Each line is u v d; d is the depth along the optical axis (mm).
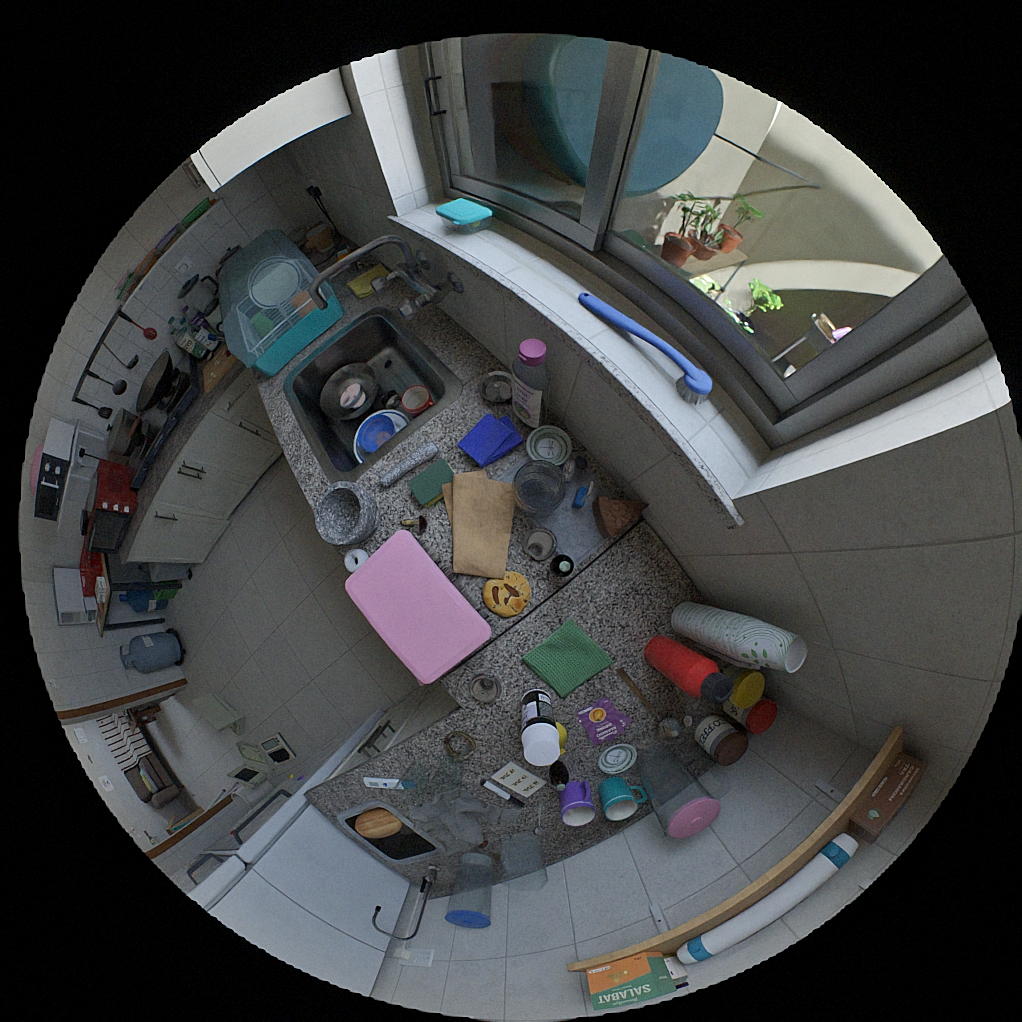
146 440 693
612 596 620
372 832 491
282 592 1446
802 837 186
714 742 529
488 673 601
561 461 622
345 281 715
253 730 1329
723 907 110
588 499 638
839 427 210
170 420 725
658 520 592
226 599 1429
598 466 648
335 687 1395
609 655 607
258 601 1436
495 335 586
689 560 580
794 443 297
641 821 504
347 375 798
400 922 342
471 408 659
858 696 242
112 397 475
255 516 1490
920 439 83
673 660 480
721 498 348
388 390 840
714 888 209
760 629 352
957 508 64
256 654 1398
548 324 386
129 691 707
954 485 63
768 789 351
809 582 282
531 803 562
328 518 560
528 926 289
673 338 373
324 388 761
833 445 201
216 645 1390
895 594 151
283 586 1449
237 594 1436
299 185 514
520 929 284
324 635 1426
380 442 811
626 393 371
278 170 356
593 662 598
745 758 475
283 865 293
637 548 631
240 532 1478
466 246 393
